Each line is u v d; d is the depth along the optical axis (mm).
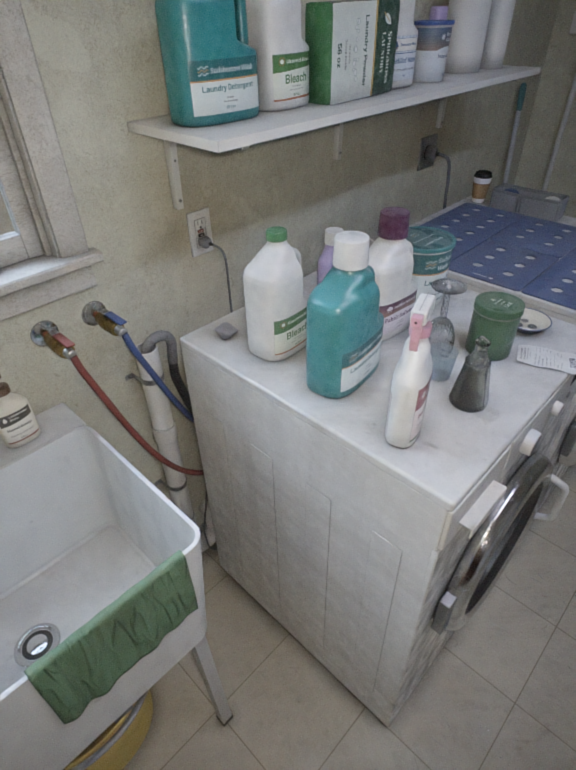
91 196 1047
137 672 916
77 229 1040
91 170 1025
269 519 1290
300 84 1091
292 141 1387
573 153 2380
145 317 1276
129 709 1196
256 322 1049
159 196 1161
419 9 1537
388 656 1171
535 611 1643
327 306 872
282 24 993
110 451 1049
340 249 864
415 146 1829
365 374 1009
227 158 1254
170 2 846
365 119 1569
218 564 1807
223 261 1388
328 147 1501
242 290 1491
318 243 1658
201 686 1485
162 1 856
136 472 993
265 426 1086
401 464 847
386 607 1070
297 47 1044
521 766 1314
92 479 1180
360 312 888
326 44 1067
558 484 1279
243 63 954
